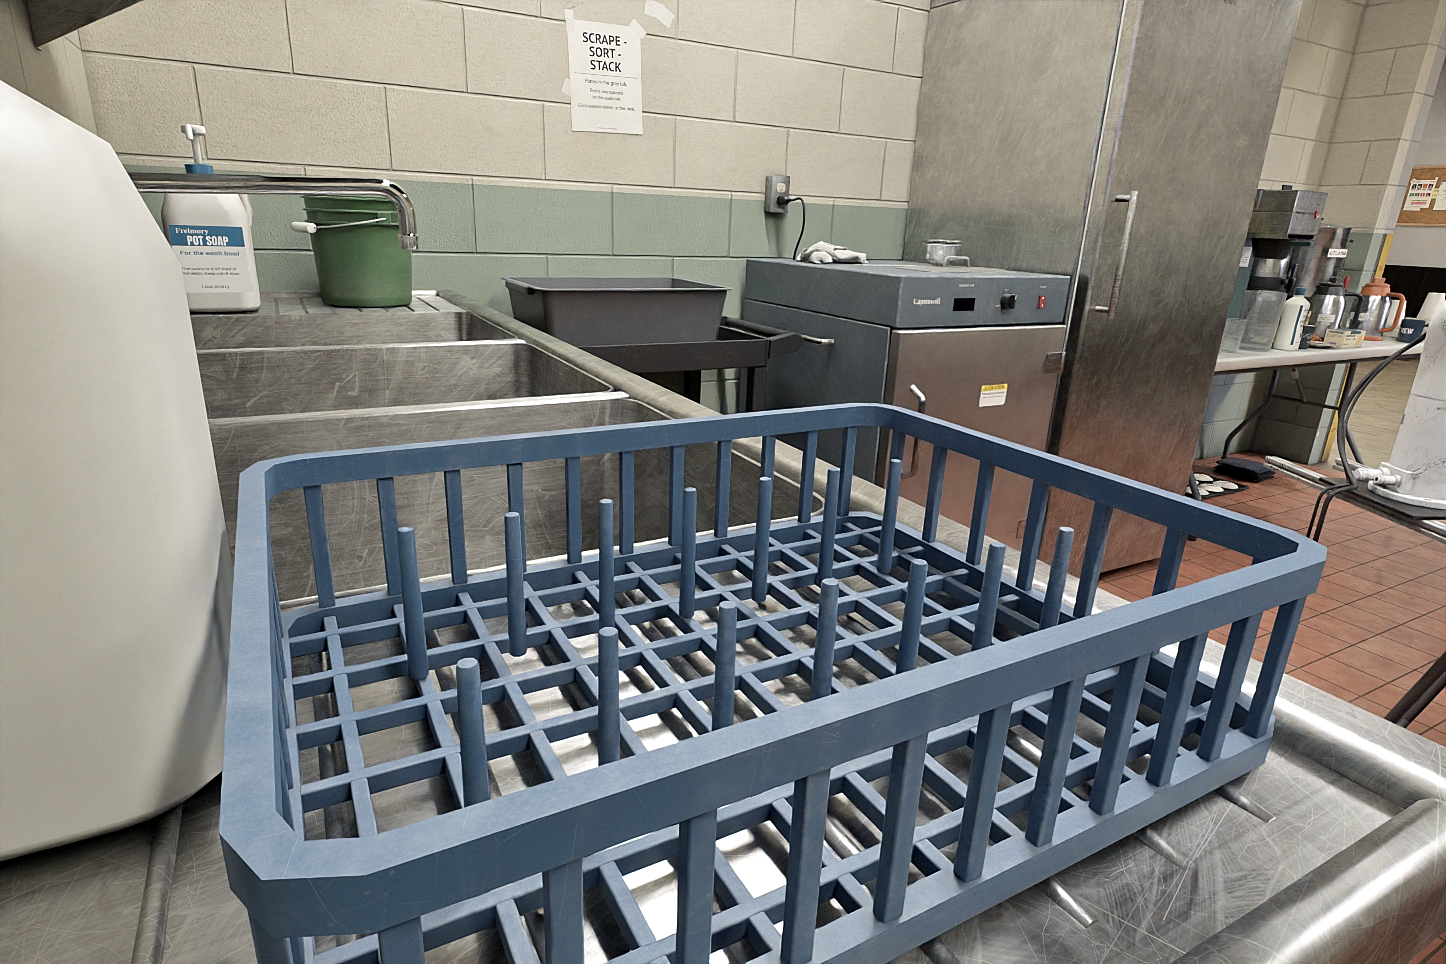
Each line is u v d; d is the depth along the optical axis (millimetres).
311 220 1753
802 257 2438
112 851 279
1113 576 2760
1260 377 4337
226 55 1818
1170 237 2334
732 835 298
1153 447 2608
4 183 220
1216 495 3678
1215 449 4333
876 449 2092
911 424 528
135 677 265
